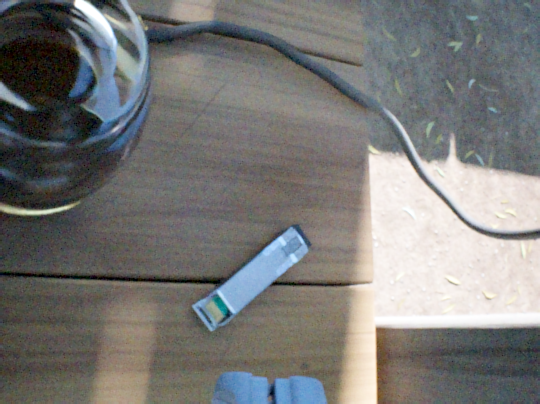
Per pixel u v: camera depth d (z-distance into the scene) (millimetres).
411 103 1582
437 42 1677
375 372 288
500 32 1833
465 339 250
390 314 1429
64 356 222
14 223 222
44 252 226
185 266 252
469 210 1615
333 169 297
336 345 280
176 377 242
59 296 226
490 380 234
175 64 266
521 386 219
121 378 231
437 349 265
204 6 279
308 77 299
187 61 269
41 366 218
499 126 1739
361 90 314
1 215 221
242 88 280
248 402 108
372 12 1579
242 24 287
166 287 247
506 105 1775
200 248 257
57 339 222
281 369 264
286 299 272
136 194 248
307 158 290
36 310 221
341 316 284
